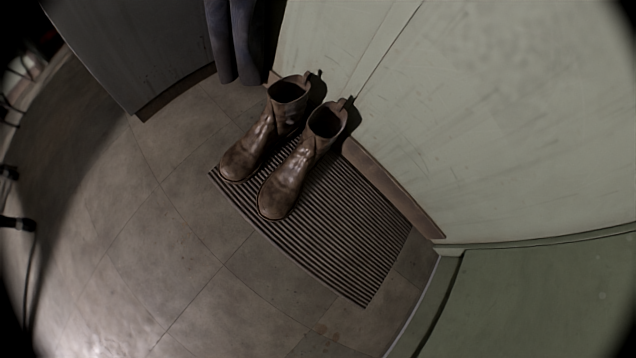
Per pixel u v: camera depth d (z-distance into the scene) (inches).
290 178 15.14
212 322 10.63
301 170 14.94
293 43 12.99
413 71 9.09
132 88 9.19
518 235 9.97
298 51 13.48
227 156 14.40
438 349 9.20
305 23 10.62
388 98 11.97
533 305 5.09
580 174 3.49
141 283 8.88
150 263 10.08
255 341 11.33
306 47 12.64
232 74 16.29
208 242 13.25
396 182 18.20
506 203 9.68
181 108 15.73
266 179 16.34
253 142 14.82
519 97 5.20
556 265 5.08
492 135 7.93
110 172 10.14
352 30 9.27
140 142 12.68
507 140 7.24
